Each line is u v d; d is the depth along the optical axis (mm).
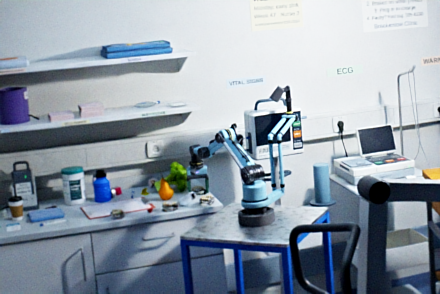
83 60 3667
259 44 4197
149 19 3980
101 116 3640
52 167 3757
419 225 4579
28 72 3766
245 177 3217
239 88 4162
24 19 3755
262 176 3266
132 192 3818
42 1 3785
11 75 3737
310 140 4316
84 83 3867
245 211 3274
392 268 3885
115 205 3615
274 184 3445
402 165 3949
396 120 4437
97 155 3836
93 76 3883
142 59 3674
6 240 3204
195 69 4073
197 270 3523
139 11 3961
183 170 3824
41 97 3791
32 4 3767
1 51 3718
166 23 4013
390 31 4480
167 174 4011
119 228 3391
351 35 4392
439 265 4637
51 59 3806
